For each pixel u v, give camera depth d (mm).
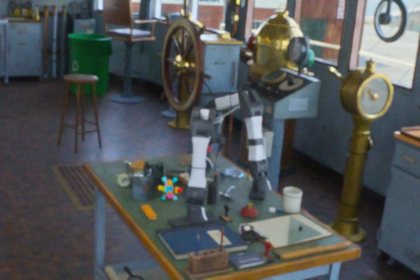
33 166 5168
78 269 3530
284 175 5435
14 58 8343
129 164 2847
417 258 3627
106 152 5707
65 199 4532
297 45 4166
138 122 6843
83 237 3944
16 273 3413
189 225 2264
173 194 2570
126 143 6035
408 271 3786
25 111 6921
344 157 5266
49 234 3940
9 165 5140
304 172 5597
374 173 4926
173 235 2133
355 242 4175
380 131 4834
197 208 2270
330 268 2223
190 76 4956
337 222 4273
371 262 3909
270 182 4337
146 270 3017
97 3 8938
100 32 8956
